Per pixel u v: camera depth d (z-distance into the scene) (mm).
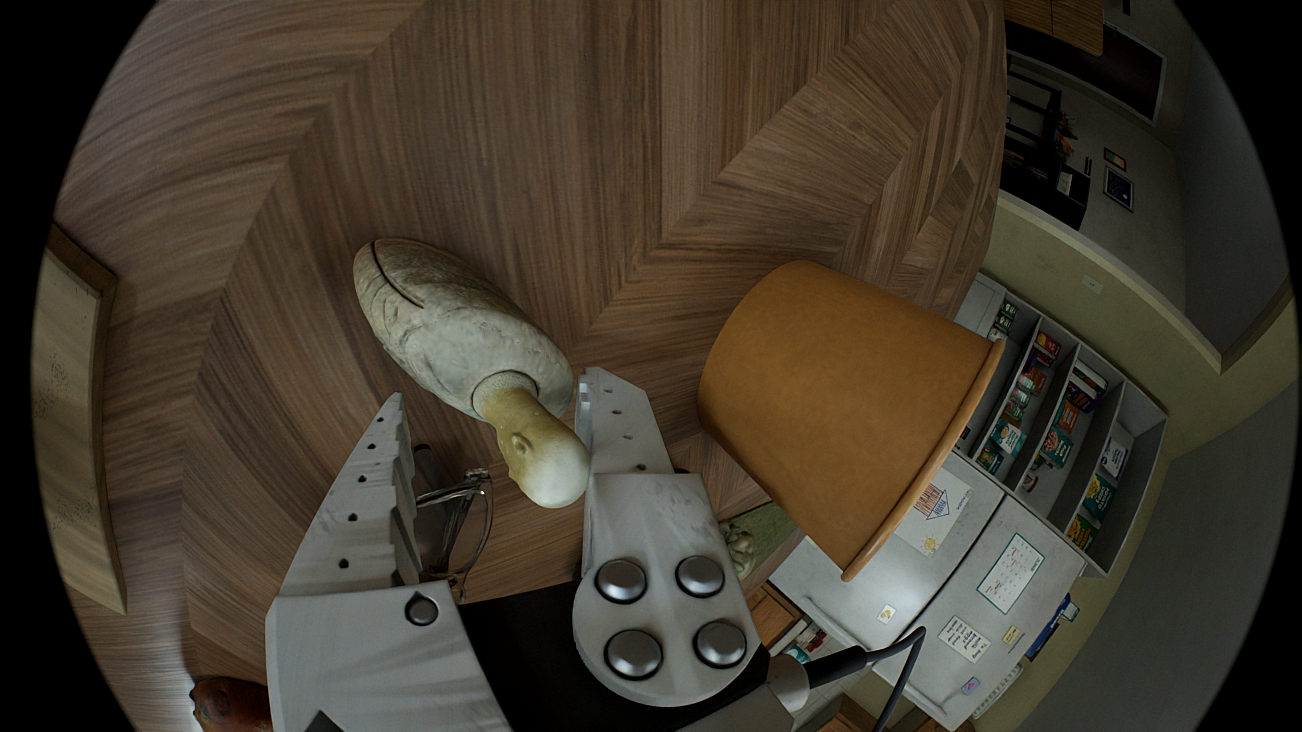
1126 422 1218
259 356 88
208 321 68
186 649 68
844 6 156
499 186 122
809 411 201
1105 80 1441
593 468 76
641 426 92
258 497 103
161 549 61
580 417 99
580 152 133
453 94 93
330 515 52
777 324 224
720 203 191
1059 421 1444
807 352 208
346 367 115
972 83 328
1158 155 1270
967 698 824
